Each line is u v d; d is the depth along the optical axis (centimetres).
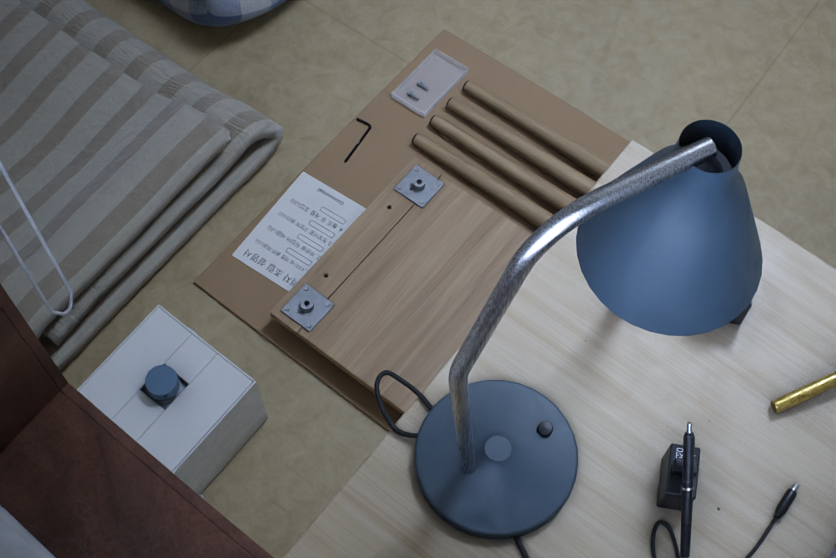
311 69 212.4
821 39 217.0
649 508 97.8
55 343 175.7
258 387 181.1
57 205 182.1
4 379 71.4
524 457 98.0
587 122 205.7
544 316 107.0
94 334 183.2
